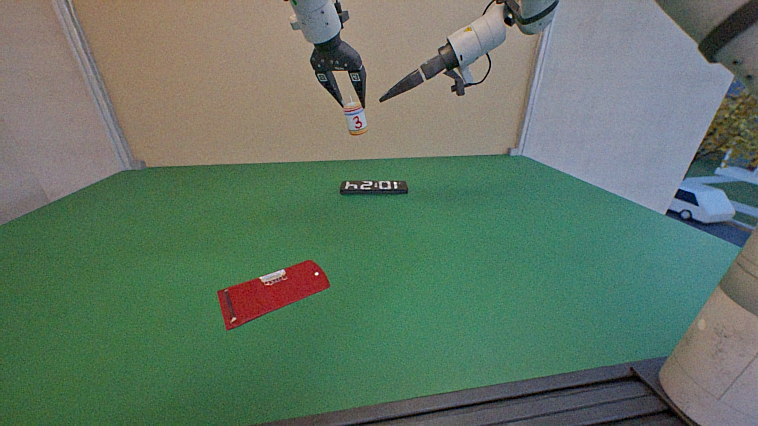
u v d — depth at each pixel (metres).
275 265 0.611
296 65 1.167
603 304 0.513
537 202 0.926
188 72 1.119
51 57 1.065
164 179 1.103
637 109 1.576
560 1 1.272
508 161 1.367
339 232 0.741
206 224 0.776
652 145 1.700
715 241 0.713
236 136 1.250
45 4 1.000
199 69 1.121
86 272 0.586
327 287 0.545
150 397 0.361
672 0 0.244
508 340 0.442
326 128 1.296
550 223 0.794
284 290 0.536
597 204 0.914
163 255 0.642
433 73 0.603
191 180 1.094
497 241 0.706
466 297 0.527
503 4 0.567
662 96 1.567
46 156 1.202
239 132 1.244
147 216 0.817
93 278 0.569
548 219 0.816
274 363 0.404
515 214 0.844
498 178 1.140
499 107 1.382
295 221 0.795
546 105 1.477
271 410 0.348
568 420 0.303
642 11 1.351
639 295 0.535
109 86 1.098
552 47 1.354
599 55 1.408
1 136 1.111
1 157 1.106
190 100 1.162
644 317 0.486
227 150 1.269
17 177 1.157
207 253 0.651
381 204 0.903
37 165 1.211
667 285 0.561
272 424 0.298
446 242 0.700
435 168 1.256
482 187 1.047
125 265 0.608
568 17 1.307
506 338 0.445
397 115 1.321
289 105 1.229
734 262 0.273
